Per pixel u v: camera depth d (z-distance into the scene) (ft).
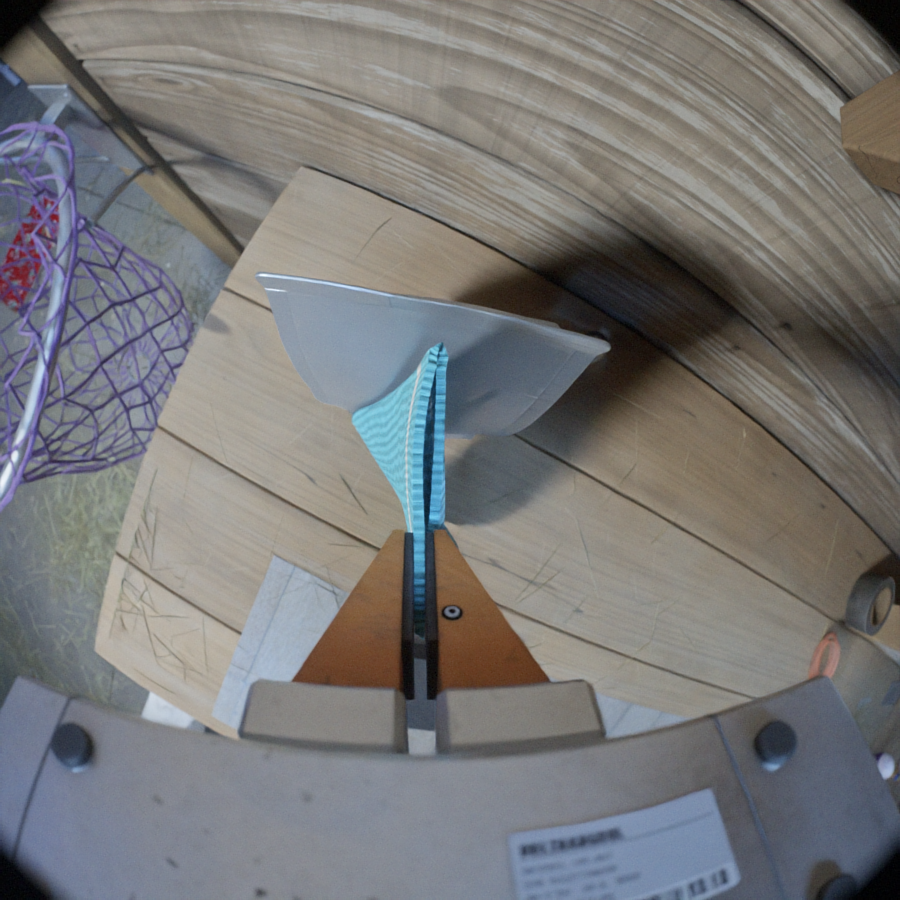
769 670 1.480
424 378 0.361
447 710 0.188
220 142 1.255
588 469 1.358
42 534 3.799
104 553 3.881
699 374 1.386
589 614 1.381
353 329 0.503
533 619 1.380
